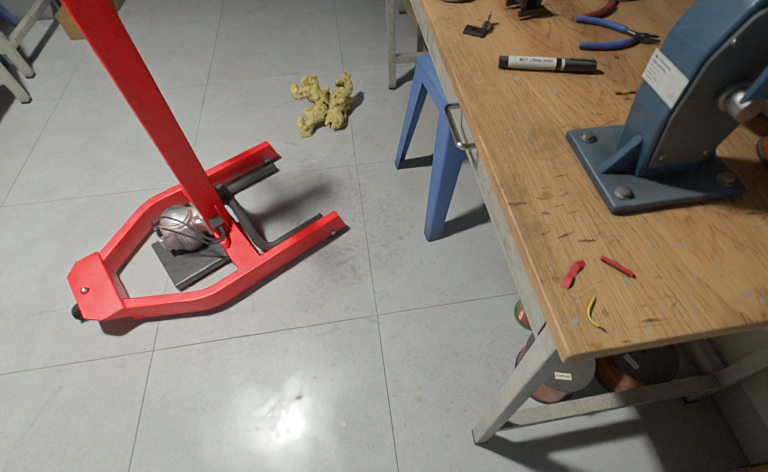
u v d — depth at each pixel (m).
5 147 1.552
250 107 1.703
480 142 0.486
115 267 1.202
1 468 0.926
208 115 1.671
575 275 0.376
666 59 0.355
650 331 0.344
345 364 1.069
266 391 1.028
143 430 0.974
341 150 1.551
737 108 0.333
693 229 0.408
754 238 0.402
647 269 0.380
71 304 1.167
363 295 1.188
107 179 1.456
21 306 1.163
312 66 1.884
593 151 0.457
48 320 1.138
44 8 1.942
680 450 0.954
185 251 1.233
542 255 0.388
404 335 1.117
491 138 0.487
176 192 1.314
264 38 2.028
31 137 1.586
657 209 0.423
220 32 2.060
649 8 0.681
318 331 1.123
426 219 1.276
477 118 0.509
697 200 0.424
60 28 2.075
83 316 1.046
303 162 1.512
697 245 0.396
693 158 0.415
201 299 1.089
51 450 0.948
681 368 1.067
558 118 0.509
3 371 1.054
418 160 1.521
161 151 0.963
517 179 0.447
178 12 2.180
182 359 1.075
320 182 1.453
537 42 0.616
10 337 1.108
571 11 0.674
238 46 1.983
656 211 0.421
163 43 1.995
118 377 1.047
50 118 1.655
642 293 0.365
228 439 0.963
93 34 0.742
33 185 1.438
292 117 1.666
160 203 1.299
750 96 0.323
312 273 1.231
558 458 0.943
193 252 1.231
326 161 1.516
